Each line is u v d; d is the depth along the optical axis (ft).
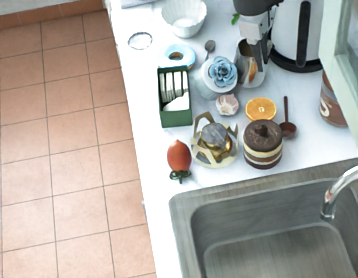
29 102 9.321
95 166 8.556
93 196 8.285
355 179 3.424
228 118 5.040
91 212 8.149
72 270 7.706
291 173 4.678
